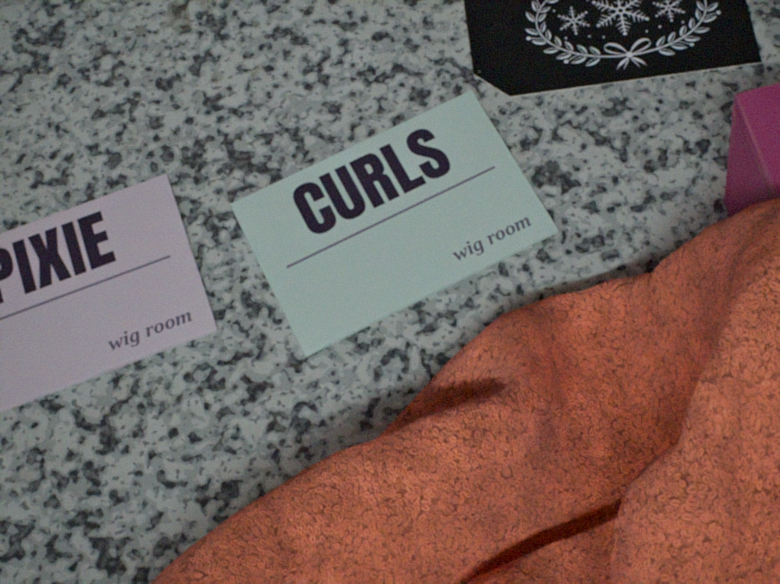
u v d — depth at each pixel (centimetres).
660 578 40.0
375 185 53.8
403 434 44.0
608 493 46.7
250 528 42.0
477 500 44.4
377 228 53.0
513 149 54.3
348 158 54.5
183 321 51.8
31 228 54.0
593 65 55.8
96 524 48.6
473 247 52.3
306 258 52.6
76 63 57.7
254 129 55.6
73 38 58.3
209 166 54.9
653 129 54.3
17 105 56.9
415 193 53.6
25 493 49.3
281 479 48.9
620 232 52.4
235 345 51.3
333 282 52.1
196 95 56.5
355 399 50.0
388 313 51.3
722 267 44.8
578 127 54.6
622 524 41.0
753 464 40.2
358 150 54.6
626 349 48.7
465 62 56.4
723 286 44.4
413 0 57.9
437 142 54.5
